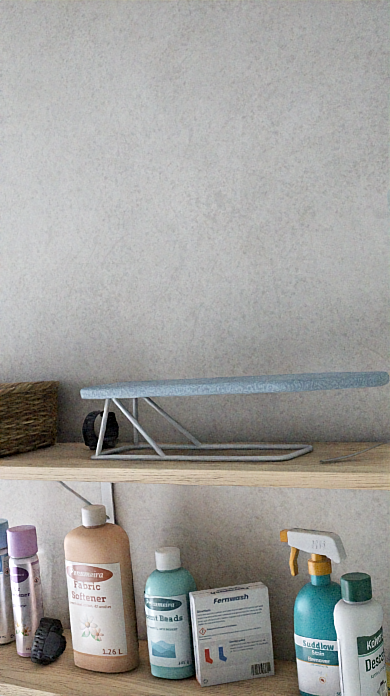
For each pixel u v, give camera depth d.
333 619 1.280
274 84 1.422
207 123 1.492
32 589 1.586
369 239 1.354
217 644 1.396
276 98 1.422
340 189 1.374
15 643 1.667
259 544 1.490
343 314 1.384
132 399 1.611
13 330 1.755
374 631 1.168
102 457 1.418
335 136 1.373
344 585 1.181
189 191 1.519
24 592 1.582
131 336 1.603
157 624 1.431
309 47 1.387
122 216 1.597
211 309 1.511
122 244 1.601
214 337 1.511
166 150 1.539
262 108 1.436
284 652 1.477
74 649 1.518
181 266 1.537
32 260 1.717
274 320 1.449
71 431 1.692
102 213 1.621
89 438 1.530
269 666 1.413
